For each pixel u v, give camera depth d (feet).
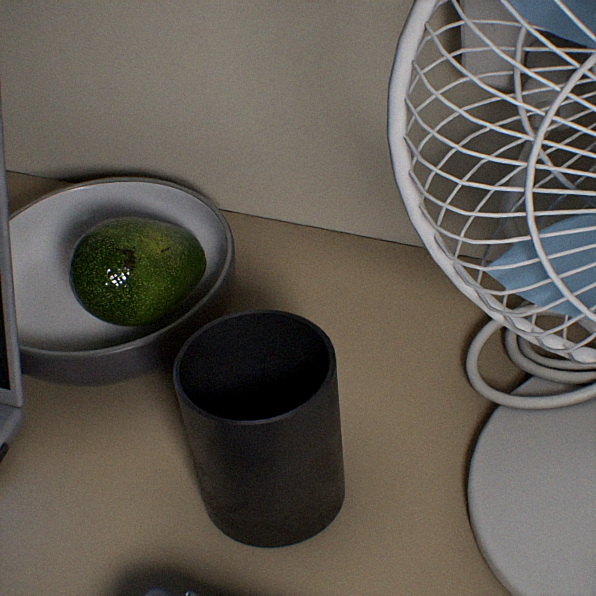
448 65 2.491
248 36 2.634
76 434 2.496
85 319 2.703
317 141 2.747
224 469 2.124
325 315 2.679
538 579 2.080
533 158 1.482
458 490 2.308
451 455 2.370
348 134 2.702
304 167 2.810
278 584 2.194
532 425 2.306
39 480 2.417
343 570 2.203
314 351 2.210
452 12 2.408
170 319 2.678
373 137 2.681
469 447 2.380
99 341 2.650
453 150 1.753
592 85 2.168
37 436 2.501
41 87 2.959
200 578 2.218
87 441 2.480
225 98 2.768
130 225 2.554
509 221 2.024
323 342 2.158
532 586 2.077
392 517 2.278
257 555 2.244
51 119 3.016
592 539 2.090
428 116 2.591
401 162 1.647
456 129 2.584
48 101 2.980
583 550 2.084
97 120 2.959
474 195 2.676
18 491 2.400
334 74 2.614
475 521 2.200
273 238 2.877
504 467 2.253
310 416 2.065
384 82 2.578
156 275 2.525
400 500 2.305
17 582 2.241
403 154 1.638
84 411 2.540
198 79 2.762
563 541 2.105
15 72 2.960
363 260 2.794
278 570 2.216
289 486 2.142
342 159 2.753
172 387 2.567
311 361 2.238
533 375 2.497
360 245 2.832
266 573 2.214
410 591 2.156
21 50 2.906
